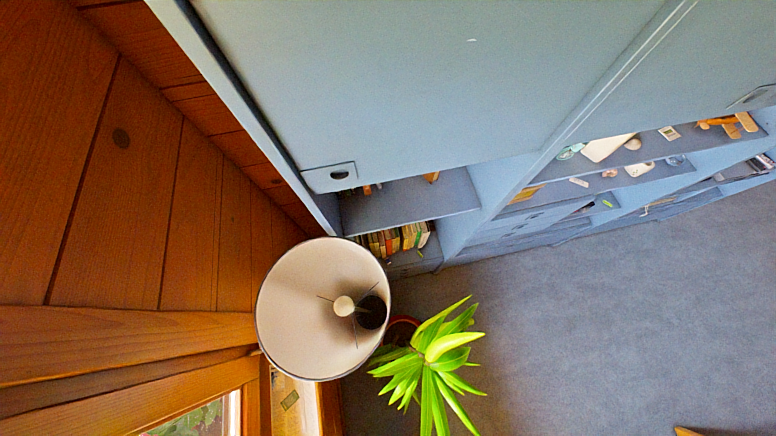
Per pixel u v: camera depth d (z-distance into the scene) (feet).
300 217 4.627
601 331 5.776
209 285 2.096
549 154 1.671
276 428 2.626
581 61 1.053
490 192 2.489
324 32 0.736
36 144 1.139
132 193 1.573
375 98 0.997
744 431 5.024
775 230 6.702
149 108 1.843
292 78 0.844
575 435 5.036
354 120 1.079
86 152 1.349
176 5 0.569
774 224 6.770
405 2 0.710
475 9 0.769
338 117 1.044
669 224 6.787
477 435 2.287
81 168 1.309
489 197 2.531
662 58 1.139
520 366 5.517
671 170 3.327
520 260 6.429
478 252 5.039
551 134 1.537
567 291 6.126
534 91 1.158
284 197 3.870
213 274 2.174
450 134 1.317
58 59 1.298
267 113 0.949
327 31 0.735
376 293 5.149
